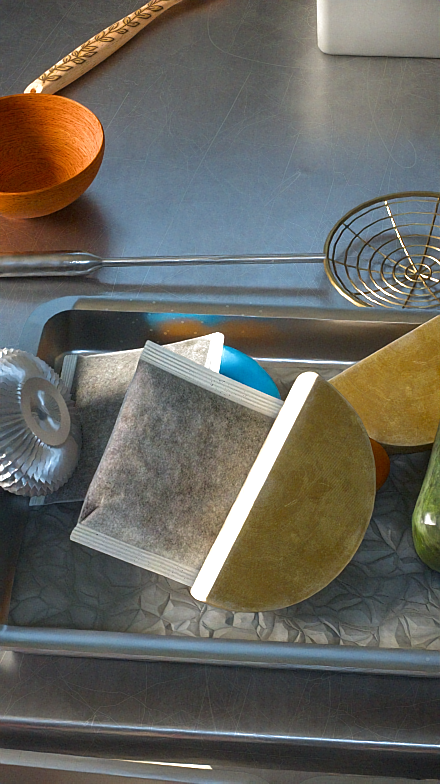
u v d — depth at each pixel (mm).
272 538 687
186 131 1018
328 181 973
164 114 1033
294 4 1138
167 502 698
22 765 682
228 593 680
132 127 1022
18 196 888
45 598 724
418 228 935
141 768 679
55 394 738
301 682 692
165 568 703
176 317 827
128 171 985
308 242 927
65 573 735
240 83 1059
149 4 1118
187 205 957
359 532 703
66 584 730
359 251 920
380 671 654
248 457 712
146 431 696
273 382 784
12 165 974
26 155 978
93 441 761
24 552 745
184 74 1070
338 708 681
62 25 1123
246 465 712
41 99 966
